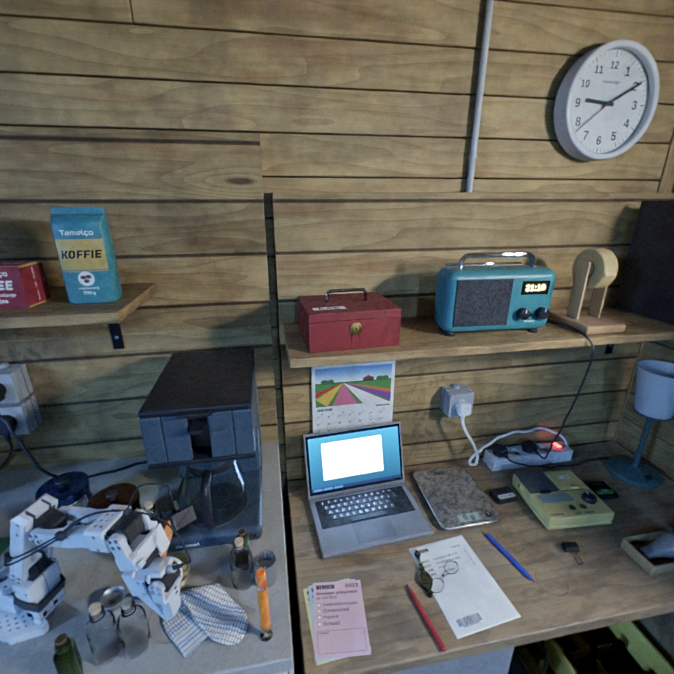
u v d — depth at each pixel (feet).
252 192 2.839
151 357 3.118
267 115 2.834
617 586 2.733
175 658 1.904
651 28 3.114
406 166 3.133
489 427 4.006
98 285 2.296
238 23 2.619
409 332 3.004
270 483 3.081
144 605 2.154
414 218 3.122
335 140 2.973
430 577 2.768
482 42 2.878
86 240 2.203
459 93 3.031
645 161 3.495
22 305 2.229
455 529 3.208
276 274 3.078
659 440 3.905
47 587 1.977
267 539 2.572
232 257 2.969
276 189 3.017
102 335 2.991
